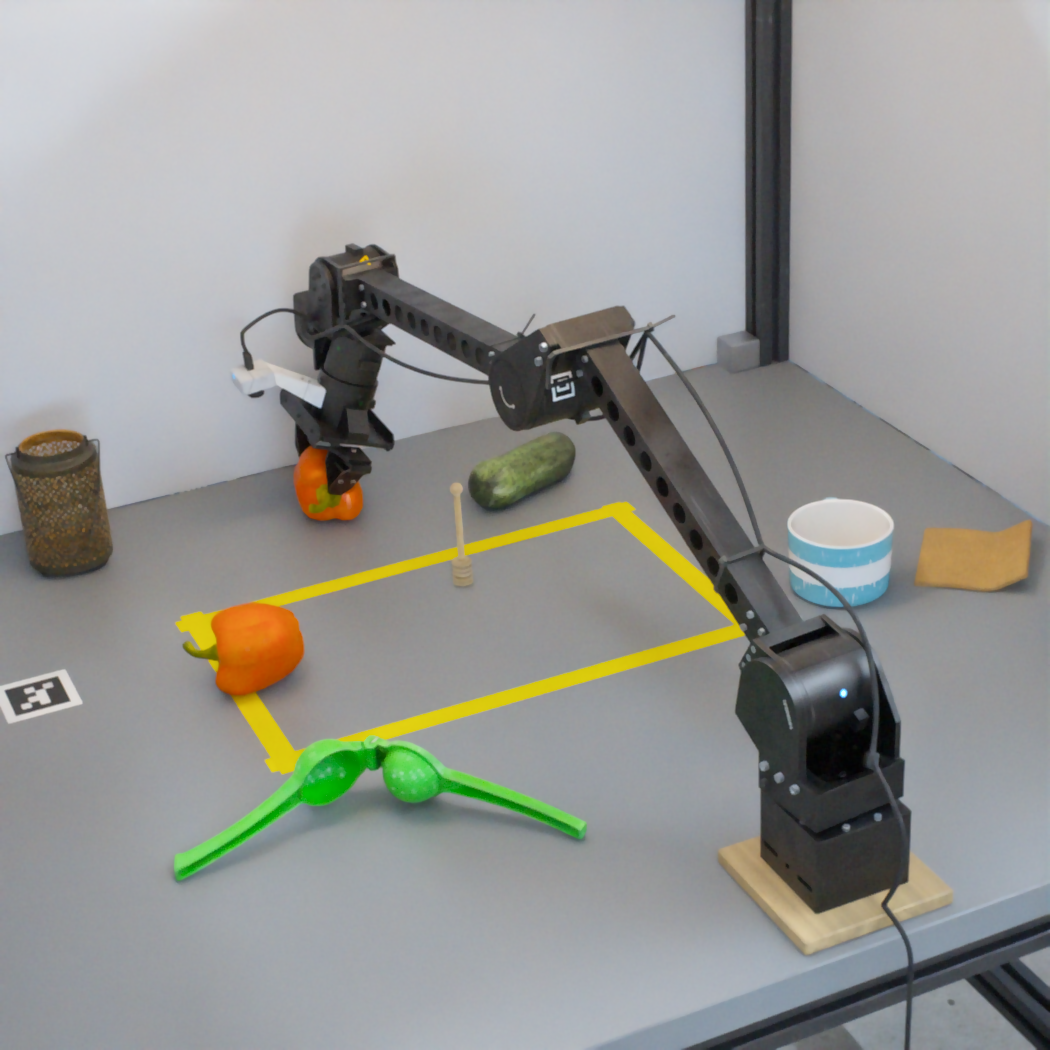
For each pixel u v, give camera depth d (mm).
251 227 2191
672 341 2478
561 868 1644
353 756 1738
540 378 1705
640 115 2332
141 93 2081
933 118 2115
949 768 1735
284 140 2166
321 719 1858
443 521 2188
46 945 1594
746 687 1553
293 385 2117
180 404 2242
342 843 1690
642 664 1910
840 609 1978
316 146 2184
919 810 1685
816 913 1553
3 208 2071
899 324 2268
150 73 2077
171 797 1762
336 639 1982
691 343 2491
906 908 1556
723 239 2449
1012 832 1652
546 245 2351
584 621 1986
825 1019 1566
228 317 2223
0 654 1992
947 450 2241
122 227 2131
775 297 2477
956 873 1610
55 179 2081
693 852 1652
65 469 2063
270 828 1714
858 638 1544
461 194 2279
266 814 1685
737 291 2488
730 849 1630
